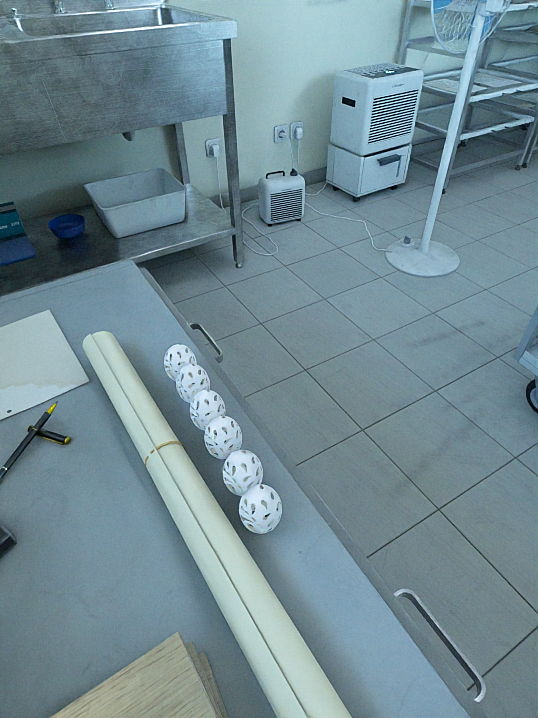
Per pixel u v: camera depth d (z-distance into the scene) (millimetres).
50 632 413
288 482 523
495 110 2768
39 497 515
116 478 531
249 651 371
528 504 1167
